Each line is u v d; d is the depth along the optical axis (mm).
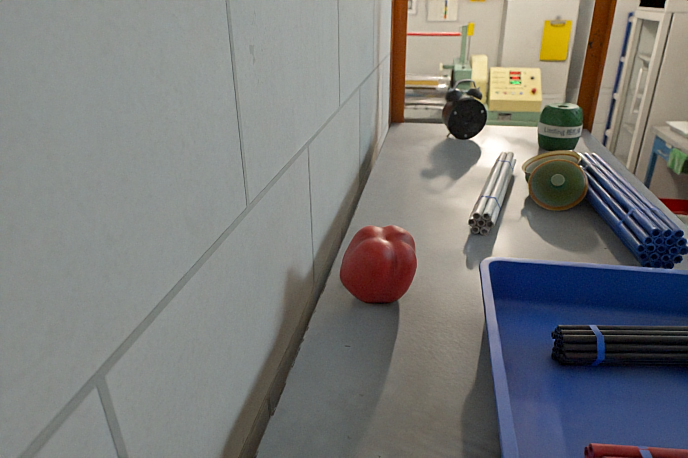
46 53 187
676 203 3739
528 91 3856
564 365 433
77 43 203
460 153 1016
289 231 533
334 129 734
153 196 267
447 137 1129
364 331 486
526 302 516
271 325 491
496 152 1019
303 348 463
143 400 270
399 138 1126
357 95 923
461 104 1062
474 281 567
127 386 254
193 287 320
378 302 518
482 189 776
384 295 509
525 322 490
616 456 318
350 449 360
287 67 487
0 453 178
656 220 586
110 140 228
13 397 182
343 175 833
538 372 425
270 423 382
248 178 404
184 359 314
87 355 222
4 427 179
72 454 216
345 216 877
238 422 417
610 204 670
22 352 185
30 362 189
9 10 169
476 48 4868
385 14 1284
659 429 367
